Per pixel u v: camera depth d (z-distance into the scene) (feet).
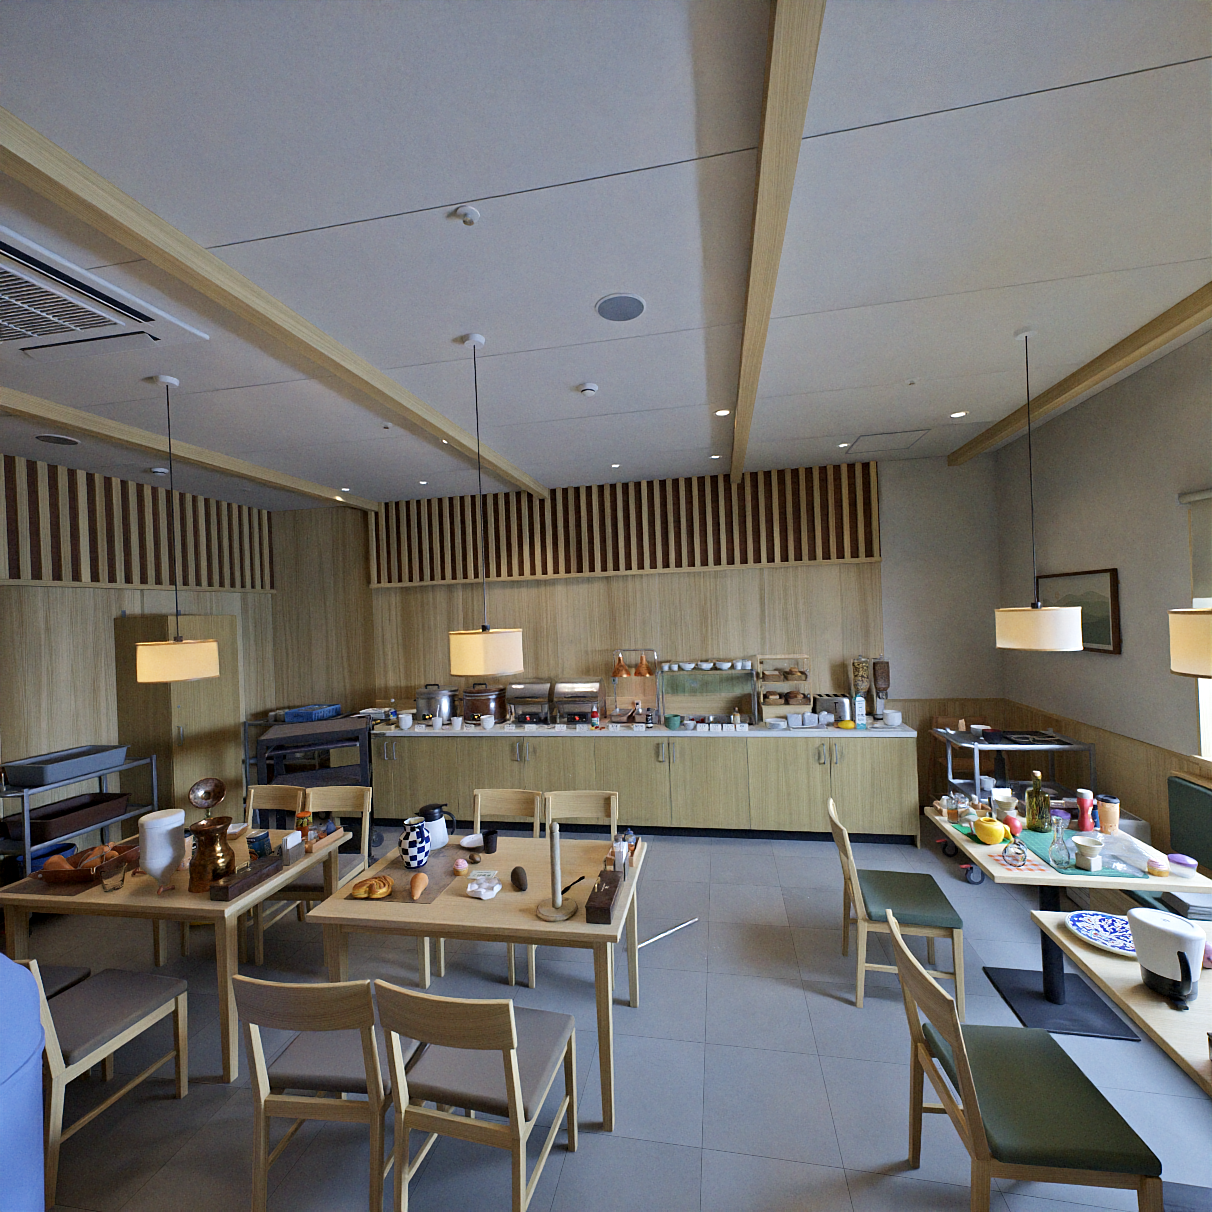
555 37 3.757
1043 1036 5.692
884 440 13.366
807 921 10.370
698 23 3.707
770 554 15.910
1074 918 6.015
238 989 5.275
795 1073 7.050
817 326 7.760
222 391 9.144
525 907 6.789
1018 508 13.840
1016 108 4.460
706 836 14.320
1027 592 13.586
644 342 8.009
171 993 6.976
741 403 9.761
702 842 14.013
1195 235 6.169
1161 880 6.892
